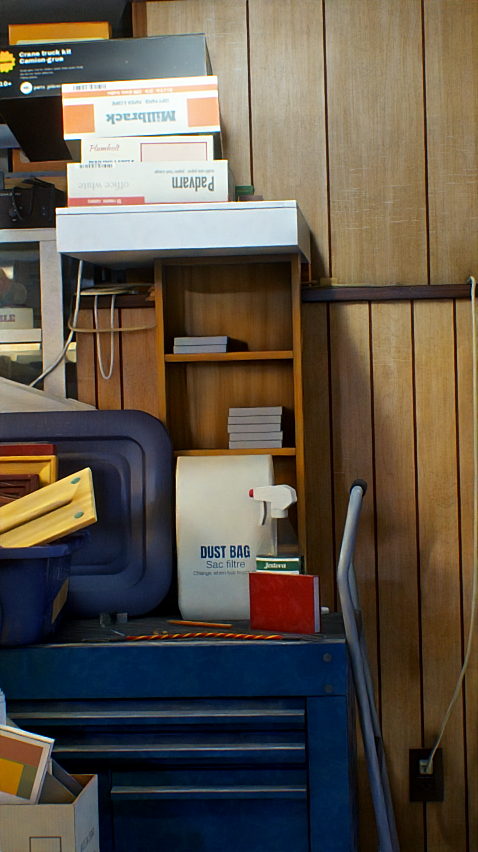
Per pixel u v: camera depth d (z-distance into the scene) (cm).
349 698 398.5
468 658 438.3
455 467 441.6
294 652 386.8
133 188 401.8
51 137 457.5
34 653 391.1
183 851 391.3
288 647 386.9
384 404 442.5
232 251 415.2
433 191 484.5
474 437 437.9
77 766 393.7
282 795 386.6
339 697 386.6
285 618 399.5
